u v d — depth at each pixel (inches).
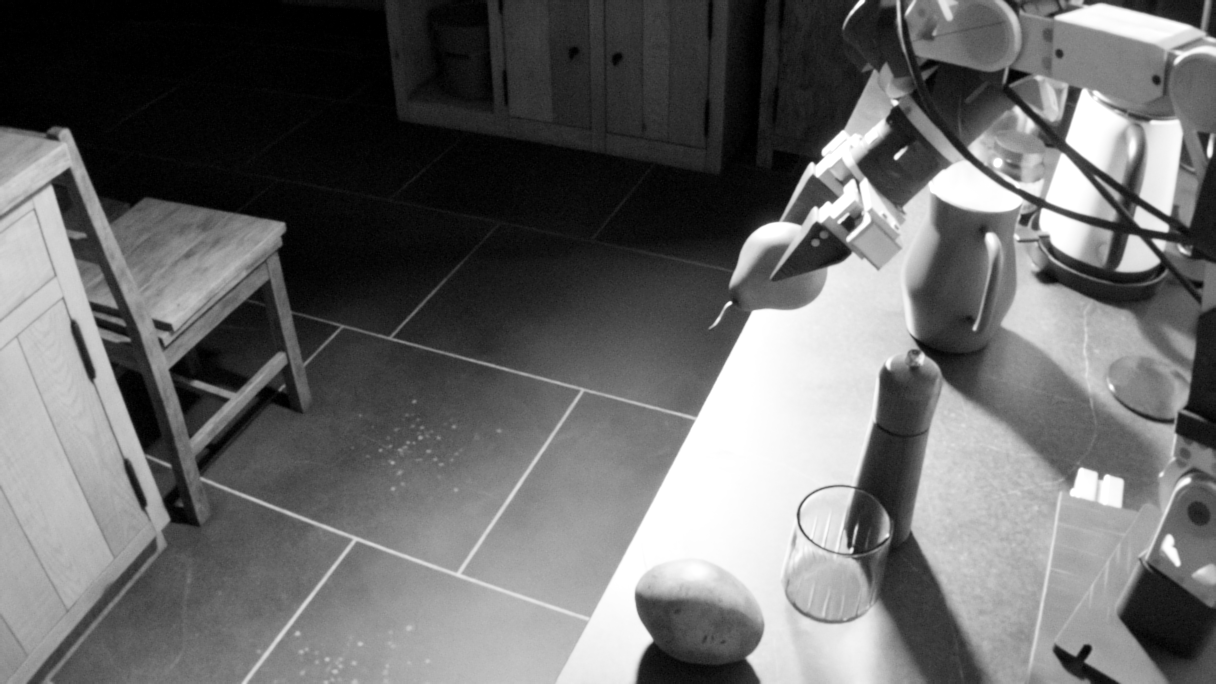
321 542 78.83
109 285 66.25
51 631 63.93
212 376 95.60
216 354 98.37
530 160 129.38
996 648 27.87
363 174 127.61
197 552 77.68
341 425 89.90
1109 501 30.19
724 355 97.12
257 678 68.24
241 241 79.42
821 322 40.73
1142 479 33.05
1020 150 45.44
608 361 96.66
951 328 37.72
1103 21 20.99
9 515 58.74
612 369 95.71
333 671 69.00
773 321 40.82
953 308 37.04
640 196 121.51
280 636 71.38
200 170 130.63
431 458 86.49
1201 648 24.04
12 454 58.28
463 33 130.91
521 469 85.35
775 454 34.76
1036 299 41.88
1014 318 40.80
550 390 93.43
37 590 62.11
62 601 64.74
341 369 96.24
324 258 111.96
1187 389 36.50
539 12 121.90
